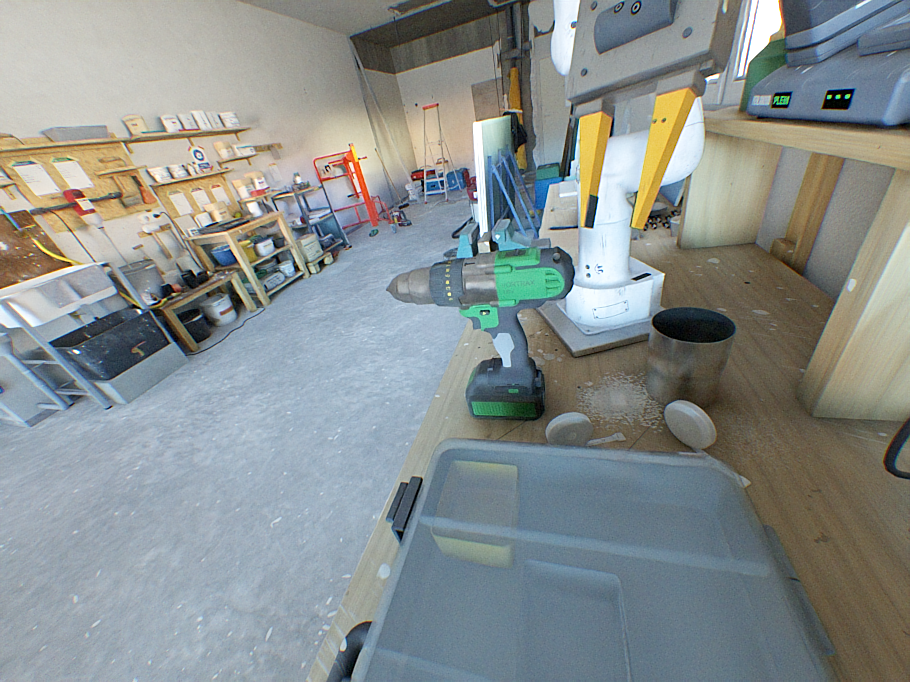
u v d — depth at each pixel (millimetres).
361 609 306
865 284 307
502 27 6690
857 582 258
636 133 470
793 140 382
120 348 2369
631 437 403
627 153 460
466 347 634
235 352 2778
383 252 4488
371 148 6586
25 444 2212
